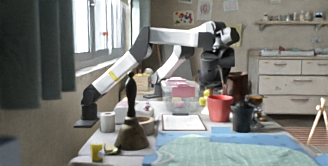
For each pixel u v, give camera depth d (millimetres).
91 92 1132
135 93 896
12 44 564
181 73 3790
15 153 343
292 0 4171
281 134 1036
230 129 1036
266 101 3847
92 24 1928
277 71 3794
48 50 660
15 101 574
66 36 751
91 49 1925
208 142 919
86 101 1141
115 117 1133
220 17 4224
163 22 4253
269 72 3798
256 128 1105
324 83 3744
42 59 659
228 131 1027
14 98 573
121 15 3051
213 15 4223
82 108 1164
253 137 979
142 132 904
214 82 1109
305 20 4123
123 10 3091
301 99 3796
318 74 3786
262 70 3797
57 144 1173
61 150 1216
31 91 580
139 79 2530
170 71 1609
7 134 821
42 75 662
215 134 1007
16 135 867
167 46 3691
